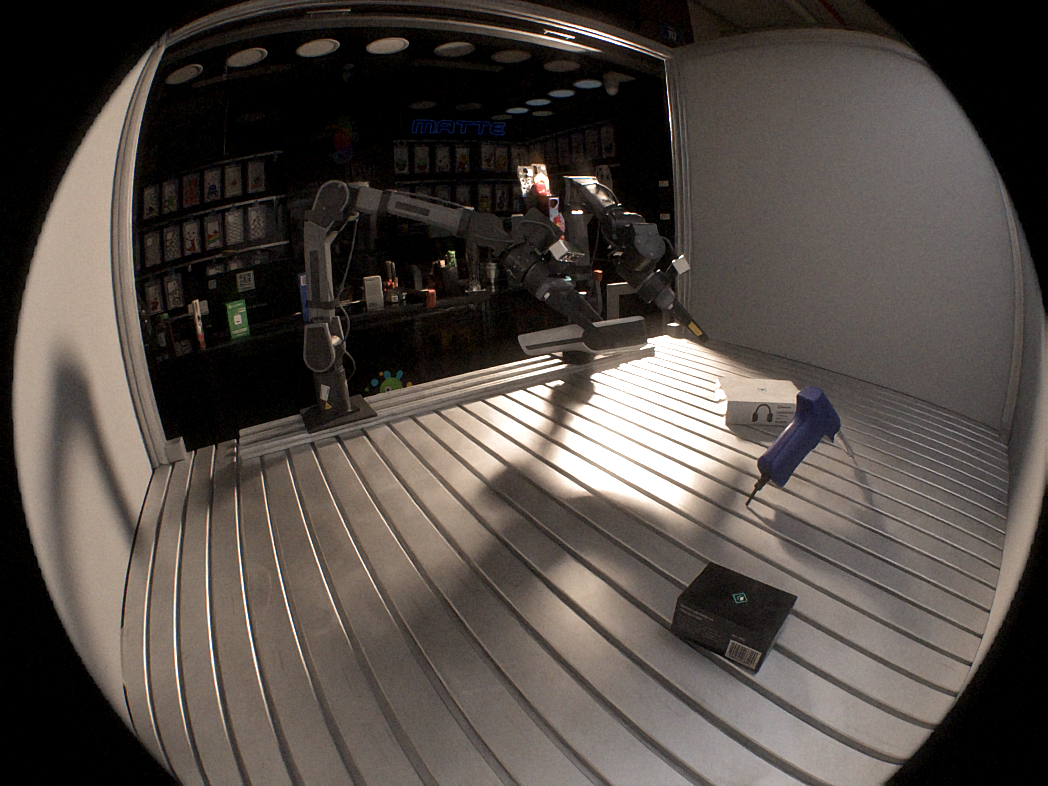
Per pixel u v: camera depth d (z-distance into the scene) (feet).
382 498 2.030
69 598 0.640
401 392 3.209
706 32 6.097
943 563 1.197
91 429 1.328
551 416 2.850
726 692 0.991
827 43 2.302
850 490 1.810
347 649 1.195
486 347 5.976
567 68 6.495
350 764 0.838
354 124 7.263
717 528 1.700
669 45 5.723
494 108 9.071
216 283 4.072
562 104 8.608
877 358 3.059
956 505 1.488
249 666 1.061
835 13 3.742
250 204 7.185
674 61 3.666
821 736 0.754
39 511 0.614
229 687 0.959
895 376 2.939
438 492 2.074
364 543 1.712
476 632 1.290
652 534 1.710
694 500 1.902
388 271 6.311
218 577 1.433
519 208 6.390
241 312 4.237
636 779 0.784
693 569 1.495
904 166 2.309
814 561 1.423
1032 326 1.170
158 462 2.275
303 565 1.562
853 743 0.690
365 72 6.960
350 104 7.064
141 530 1.634
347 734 0.901
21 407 0.574
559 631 1.285
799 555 1.471
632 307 7.239
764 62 2.978
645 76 6.385
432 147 8.871
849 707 0.806
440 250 9.791
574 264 3.598
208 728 0.778
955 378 2.425
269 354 4.441
